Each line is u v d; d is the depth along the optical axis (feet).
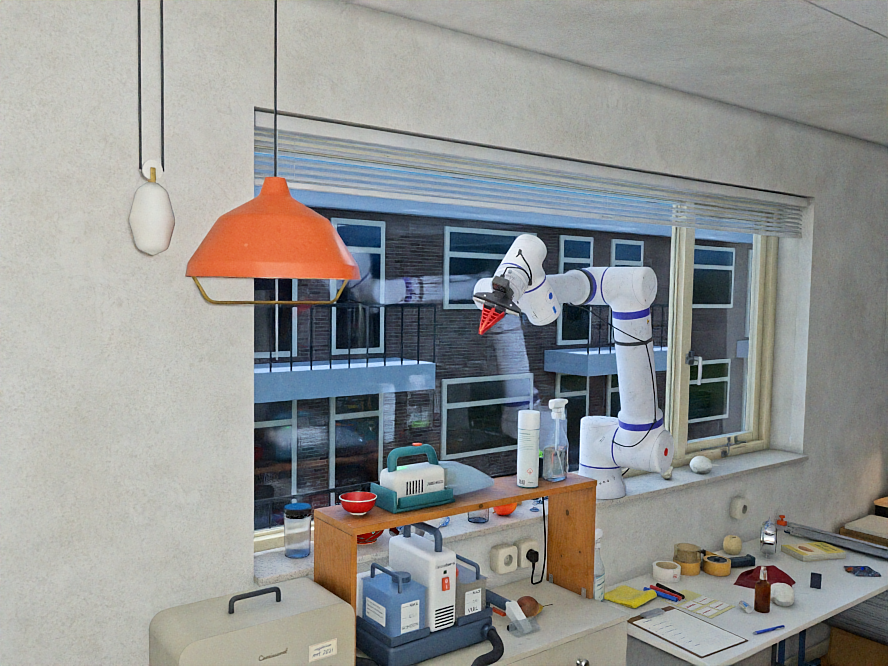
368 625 6.867
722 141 10.636
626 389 9.135
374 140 7.428
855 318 13.224
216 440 6.587
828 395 12.831
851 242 12.976
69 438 5.892
